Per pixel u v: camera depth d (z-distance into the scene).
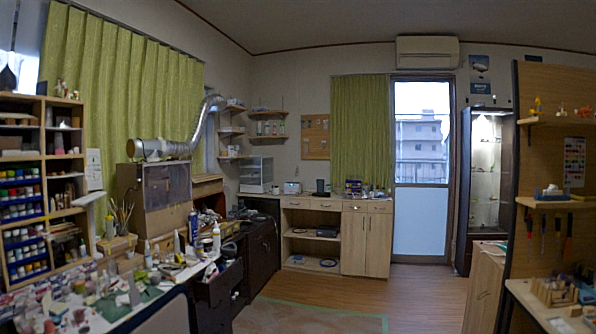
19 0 0.782
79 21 1.122
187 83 2.109
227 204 2.997
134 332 0.669
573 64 2.210
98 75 1.267
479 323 1.195
